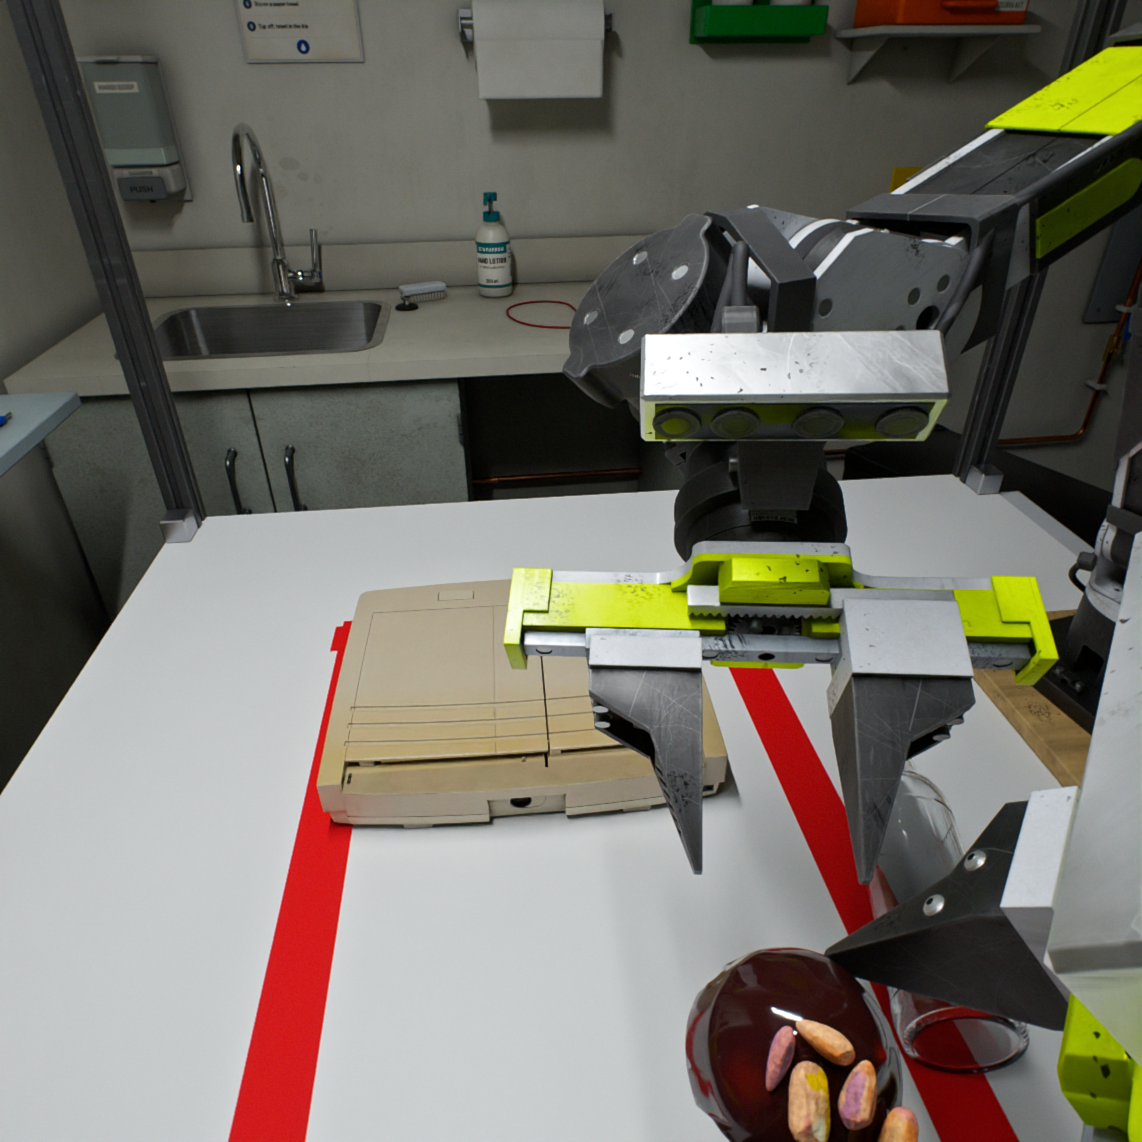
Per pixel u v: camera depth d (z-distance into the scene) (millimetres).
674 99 1558
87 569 1452
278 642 709
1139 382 481
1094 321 1909
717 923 472
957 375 1953
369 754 528
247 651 699
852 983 201
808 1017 185
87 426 1249
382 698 569
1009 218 293
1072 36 745
